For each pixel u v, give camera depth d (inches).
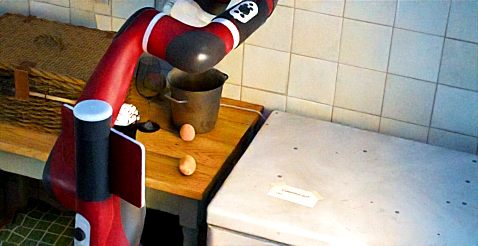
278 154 117.16
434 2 117.08
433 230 106.04
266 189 110.92
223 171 125.22
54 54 121.38
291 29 124.89
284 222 105.89
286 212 107.43
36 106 120.81
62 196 95.70
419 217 107.91
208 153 120.26
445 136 124.37
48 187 96.79
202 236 144.52
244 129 125.40
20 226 139.46
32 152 119.12
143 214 93.53
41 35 122.60
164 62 133.35
